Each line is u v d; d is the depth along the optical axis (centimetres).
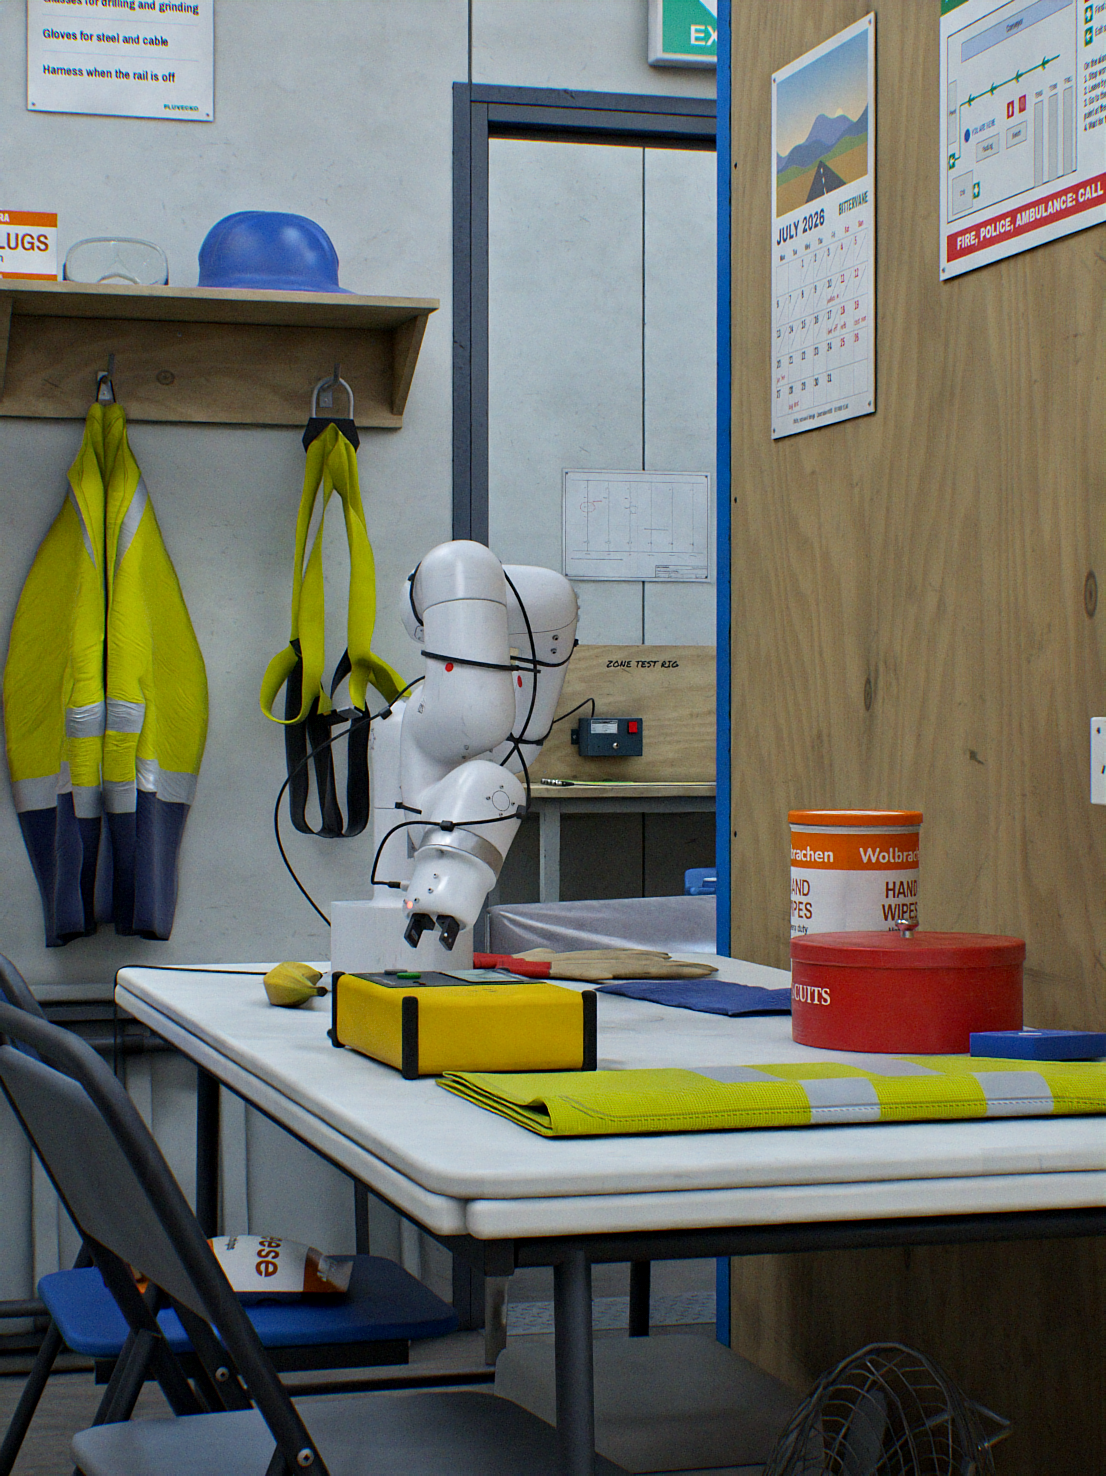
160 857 449.1
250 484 458.8
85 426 446.6
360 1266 288.8
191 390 453.9
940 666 280.1
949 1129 188.1
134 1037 441.8
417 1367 442.6
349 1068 221.4
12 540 448.0
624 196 759.9
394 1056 217.7
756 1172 175.0
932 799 282.0
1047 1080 194.0
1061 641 254.7
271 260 434.7
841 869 254.0
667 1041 240.4
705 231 766.5
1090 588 249.2
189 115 455.3
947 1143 181.9
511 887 751.6
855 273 300.2
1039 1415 259.1
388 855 284.6
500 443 750.4
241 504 458.4
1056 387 255.6
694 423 765.8
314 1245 454.0
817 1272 311.9
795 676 318.2
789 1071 211.1
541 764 726.2
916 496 285.7
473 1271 469.7
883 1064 215.1
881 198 294.4
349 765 460.9
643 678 733.9
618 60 476.3
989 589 269.2
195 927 456.5
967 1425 226.1
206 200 456.6
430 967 282.1
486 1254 175.3
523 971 298.1
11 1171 442.3
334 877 462.9
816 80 310.9
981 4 269.9
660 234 762.8
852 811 263.4
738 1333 336.3
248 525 458.7
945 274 278.0
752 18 331.4
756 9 330.1
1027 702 261.3
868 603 297.8
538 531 753.4
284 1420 188.0
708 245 766.7
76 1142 203.7
